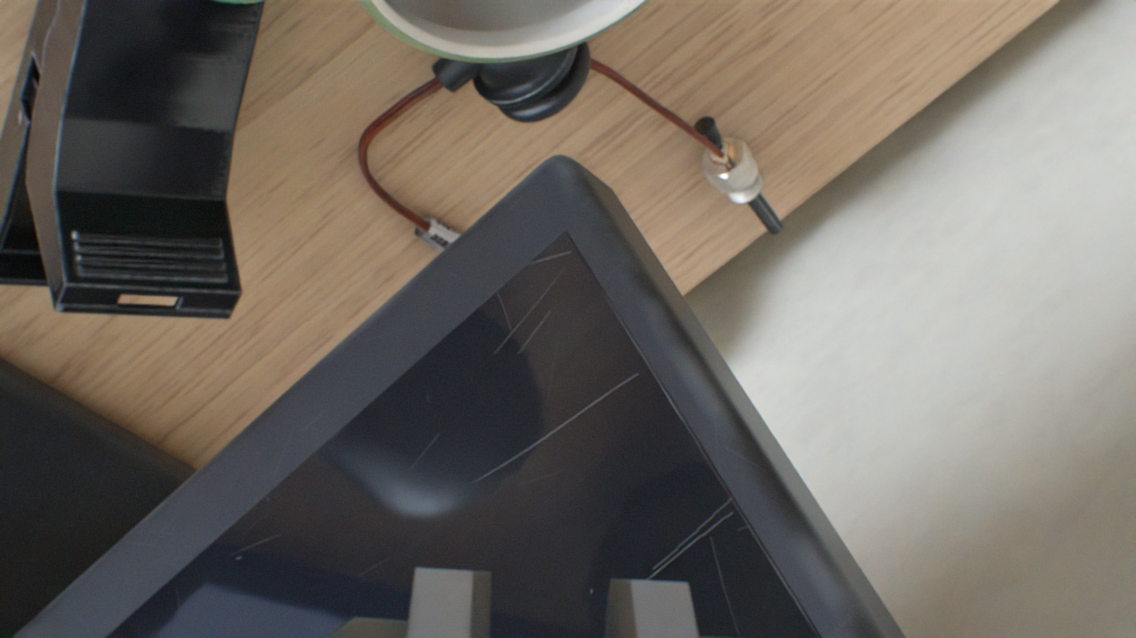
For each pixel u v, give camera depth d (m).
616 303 0.446
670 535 0.419
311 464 0.473
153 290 0.520
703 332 0.451
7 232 0.571
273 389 0.642
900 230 0.678
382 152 0.602
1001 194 0.665
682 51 0.617
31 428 0.603
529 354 0.453
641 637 0.196
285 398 0.485
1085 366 0.624
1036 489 0.614
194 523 0.485
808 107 0.647
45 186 0.524
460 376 0.460
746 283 0.698
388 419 0.466
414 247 0.628
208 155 0.536
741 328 0.691
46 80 0.527
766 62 0.631
